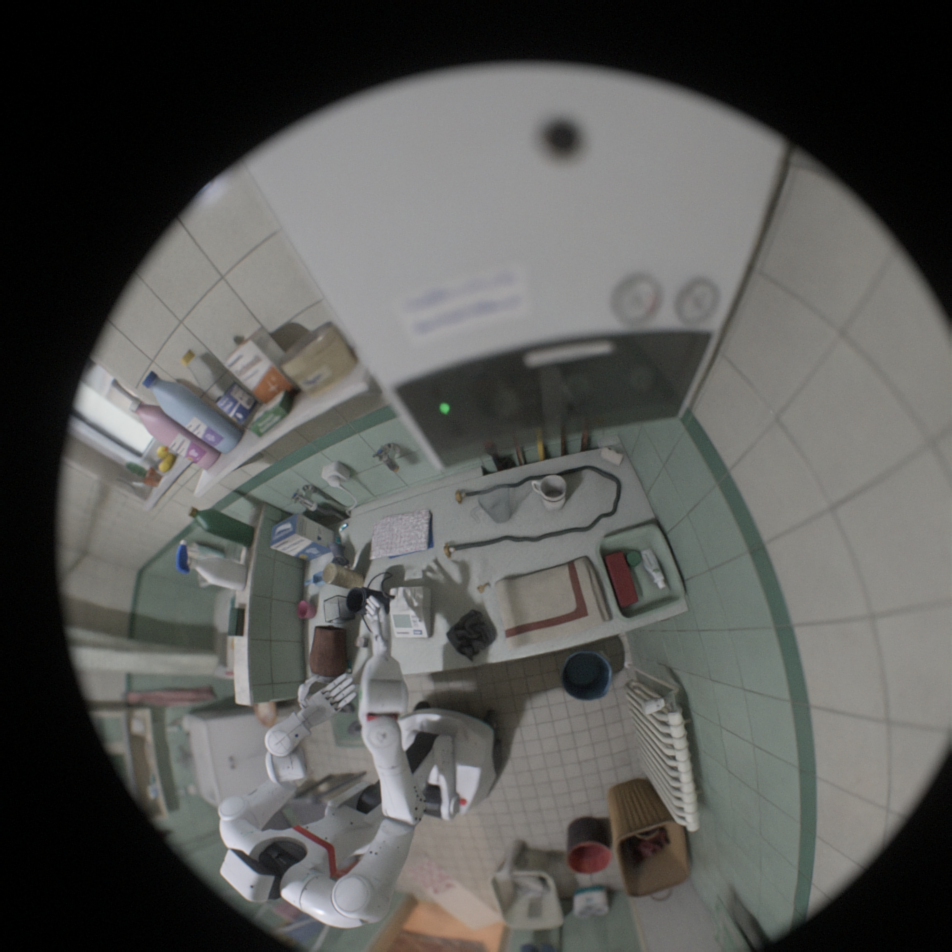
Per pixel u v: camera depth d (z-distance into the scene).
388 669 0.478
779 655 0.332
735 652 0.471
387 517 0.889
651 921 0.408
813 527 0.248
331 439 0.613
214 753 0.669
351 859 0.705
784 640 0.320
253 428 0.329
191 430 0.276
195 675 0.925
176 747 0.548
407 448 0.747
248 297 0.216
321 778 1.263
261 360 0.283
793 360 0.202
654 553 0.742
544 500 0.779
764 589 0.368
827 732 0.200
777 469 0.294
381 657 0.484
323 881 0.185
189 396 0.233
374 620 0.512
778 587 0.332
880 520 0.145
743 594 0.431
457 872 0.969
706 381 0.387
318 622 0.791
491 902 0.847
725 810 0.445
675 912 0.413
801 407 0.219
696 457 0.500
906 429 0.093
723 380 0.344
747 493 0.374
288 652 0.686
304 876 0.174
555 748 1.291
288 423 0.346
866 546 0.167
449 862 1.006
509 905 0.754
